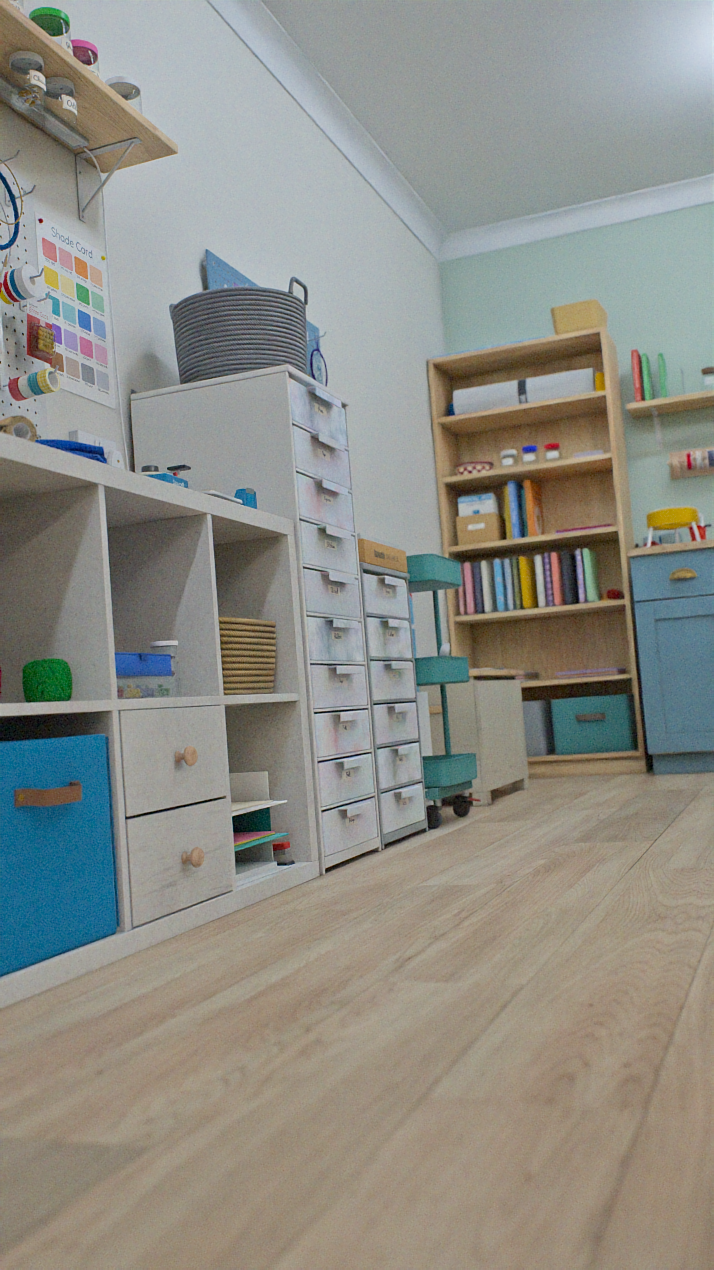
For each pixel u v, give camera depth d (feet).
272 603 8.092
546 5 11.789
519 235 17.162
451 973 4.858
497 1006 4.284
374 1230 2.533
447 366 16.698
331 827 8.254
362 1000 4.521
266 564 8.119
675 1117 3.059
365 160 14.558
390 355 15.015
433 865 8.112
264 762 8.071
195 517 7.024
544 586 16.040
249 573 8.163
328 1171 2.876
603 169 15.576
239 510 7.389
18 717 5.816
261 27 11.677
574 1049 3.700
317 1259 2.421
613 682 16.367
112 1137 3.232
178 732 6.418
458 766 10.696
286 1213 2.654
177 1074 3.760
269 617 8.096
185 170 10.105
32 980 5.050
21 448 5.337
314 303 12.673
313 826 7.995
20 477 5.636
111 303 8.519
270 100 12.058
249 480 8.360
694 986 4.357
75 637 5.938
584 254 16.856
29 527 6.063
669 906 5.959
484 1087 3.404
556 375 16.168
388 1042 3.932
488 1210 2.589
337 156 13.833
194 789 6.523
